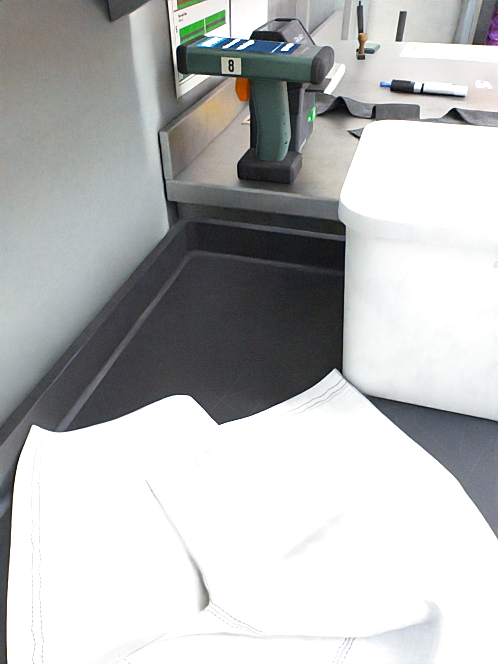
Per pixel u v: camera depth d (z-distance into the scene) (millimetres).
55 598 317
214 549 335
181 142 640
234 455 389
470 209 498
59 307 474
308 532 335
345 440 414
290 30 631
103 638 298
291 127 660
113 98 499
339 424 427
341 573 289
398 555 327
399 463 396
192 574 328
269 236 607
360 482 383
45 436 406
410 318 378
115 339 499
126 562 335
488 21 1706
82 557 338
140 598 317
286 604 290
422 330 383
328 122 807
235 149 717
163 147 610
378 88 963
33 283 431
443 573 329
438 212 508
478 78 1252
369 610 279
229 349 506
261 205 620
